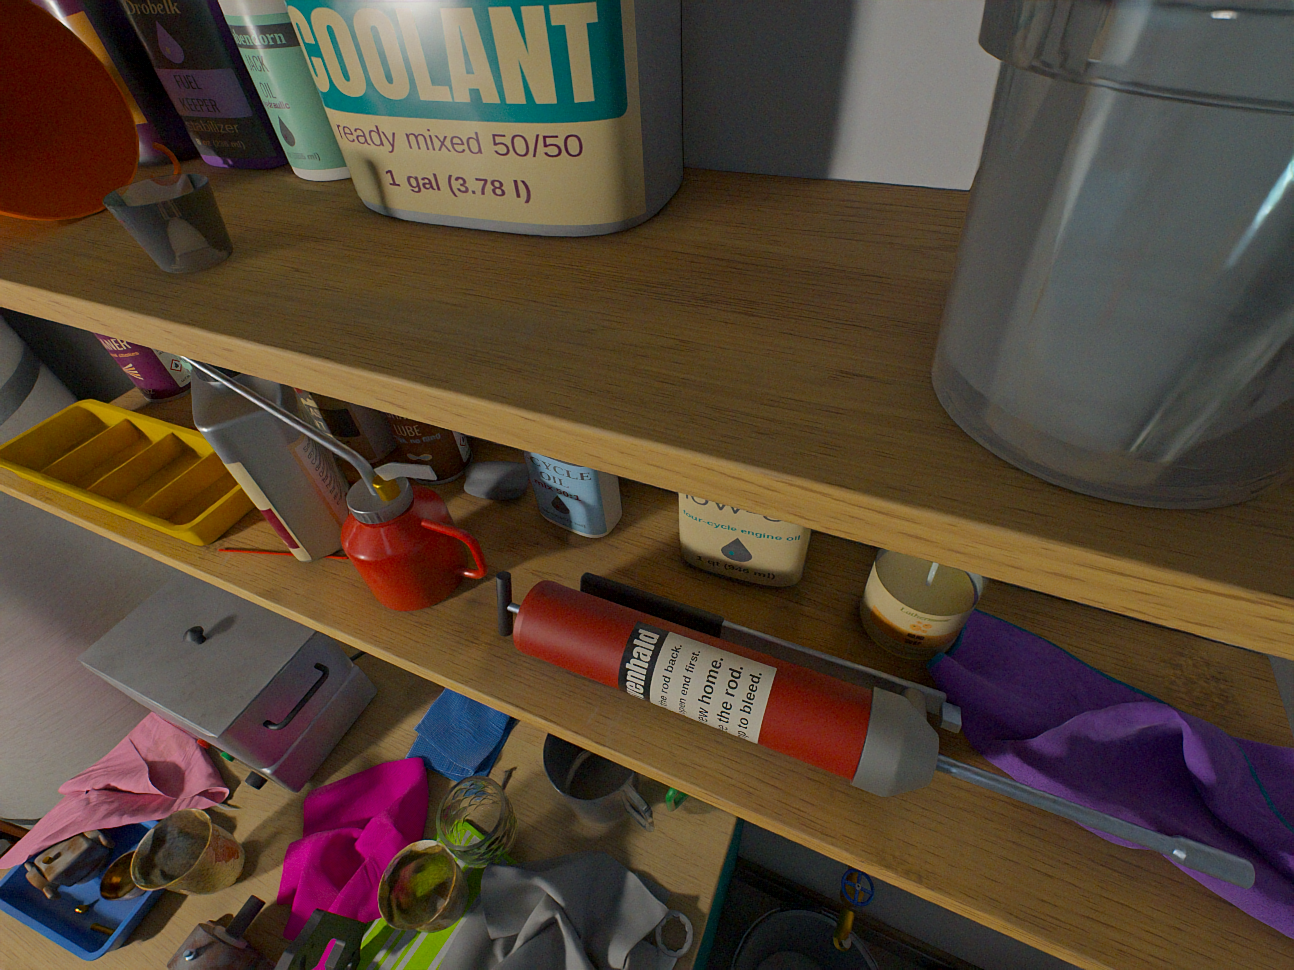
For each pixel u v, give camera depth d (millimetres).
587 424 194
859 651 457
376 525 451
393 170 303
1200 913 334
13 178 351
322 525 522
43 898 727
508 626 471
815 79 315
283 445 462
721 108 342
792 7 299
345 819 775
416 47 256
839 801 384
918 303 239
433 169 293
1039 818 371
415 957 668
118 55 378
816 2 294
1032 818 372
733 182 346
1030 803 347
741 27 313
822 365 211
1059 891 345
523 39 241
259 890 725
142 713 982
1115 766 384
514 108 260
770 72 321
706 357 219
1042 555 155
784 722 369
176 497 593
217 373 410
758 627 476
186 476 597
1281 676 450
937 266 260
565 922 646
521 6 233
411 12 247
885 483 169
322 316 254
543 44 241
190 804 778
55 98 359
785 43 310
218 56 358
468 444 629
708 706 385
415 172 298
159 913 713
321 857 715
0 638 788
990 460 174
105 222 347
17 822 1005
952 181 321
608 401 202
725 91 336
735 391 203
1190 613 149
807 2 295
